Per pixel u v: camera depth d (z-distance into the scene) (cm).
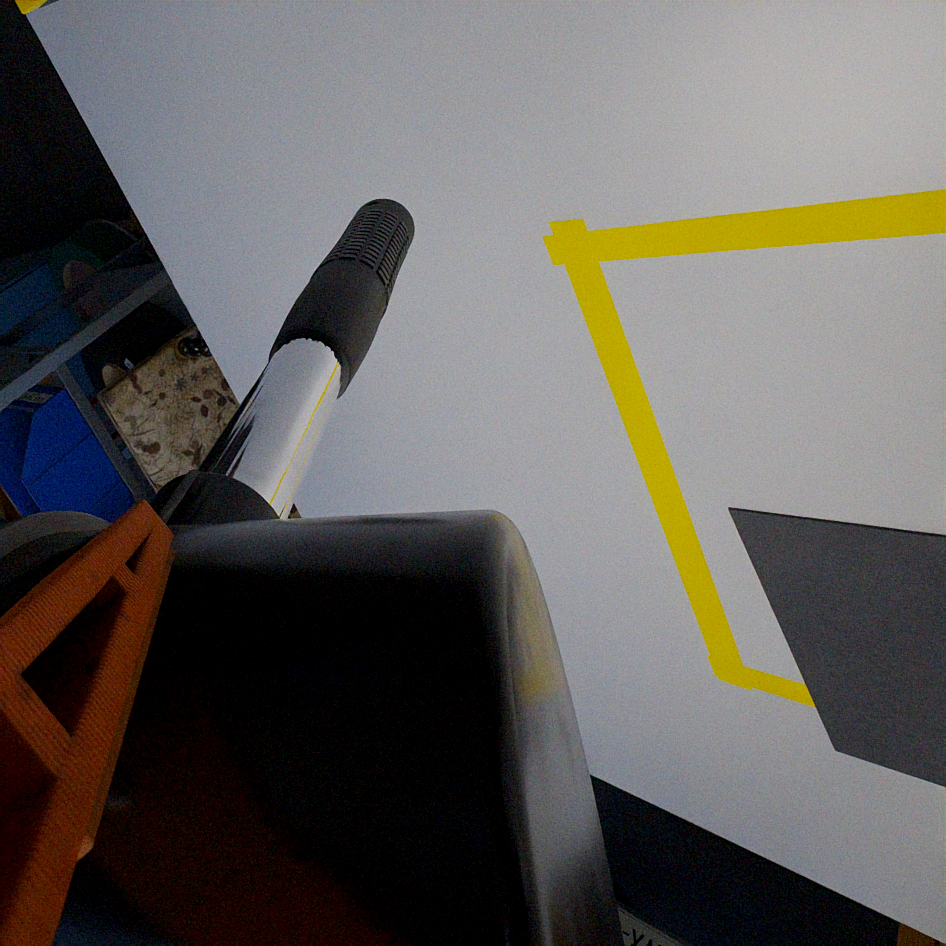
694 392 56.7
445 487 84.3
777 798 73.6
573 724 7.1
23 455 186.0
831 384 49.5
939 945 122.0
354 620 5.0
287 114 70.9
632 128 49.7
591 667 83.1
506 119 55.7
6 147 327.0
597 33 48.1
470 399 74.0
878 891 70.7
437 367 74.9
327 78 65.3
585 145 52.5
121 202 283.6
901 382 46.6
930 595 52.0
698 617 68.3
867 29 38.9
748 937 251.7
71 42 89.3
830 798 68.8
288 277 84.0
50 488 168.1
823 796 69.2
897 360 46.1
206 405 168.1
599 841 6.8
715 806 80.8
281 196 77.7
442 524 6.0
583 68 49.9
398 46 58.8
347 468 96.5
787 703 66.4
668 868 263.4
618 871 288.8
